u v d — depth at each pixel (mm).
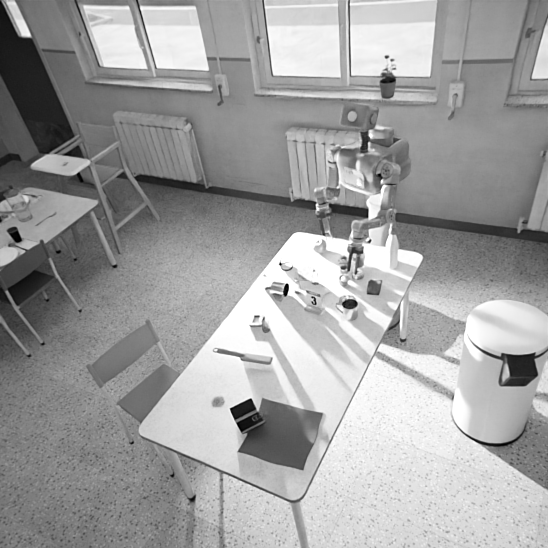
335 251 2989
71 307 4008
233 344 2549
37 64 5327
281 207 4652
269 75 4044
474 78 3293
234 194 4880
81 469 2915
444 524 2414
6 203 4093
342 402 2199
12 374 3555
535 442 2649
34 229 3763
